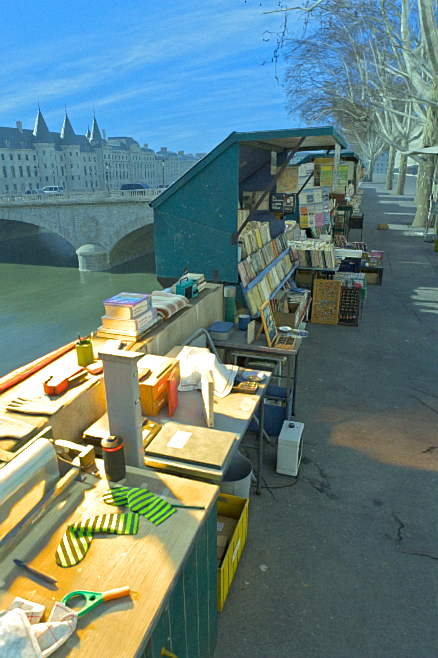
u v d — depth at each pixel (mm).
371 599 1821
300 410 3303
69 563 1057
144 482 1347
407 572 1945
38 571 1024
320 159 4684
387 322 5201
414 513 2290
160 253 3434
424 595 1832
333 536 2152
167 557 1081
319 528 2203
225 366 2253
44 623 884
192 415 1833
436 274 7611
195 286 2961
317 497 2417
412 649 1615
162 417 1819
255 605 1803
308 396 3507
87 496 1287
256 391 2015
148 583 1010
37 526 1173
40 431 1499
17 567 1047
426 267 8160
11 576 1022
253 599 1830
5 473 1161
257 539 2139
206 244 3293
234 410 1871
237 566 1989
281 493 2450
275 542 2121
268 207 4986
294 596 1841
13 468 1183
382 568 1968
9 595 974
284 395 3176
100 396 1845
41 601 962
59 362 1985
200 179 3156
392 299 6127
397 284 6933
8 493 1137
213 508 1307
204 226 3253
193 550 1158
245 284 3343
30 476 1213
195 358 2128
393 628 1697
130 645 871
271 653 1613
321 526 2215
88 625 911
